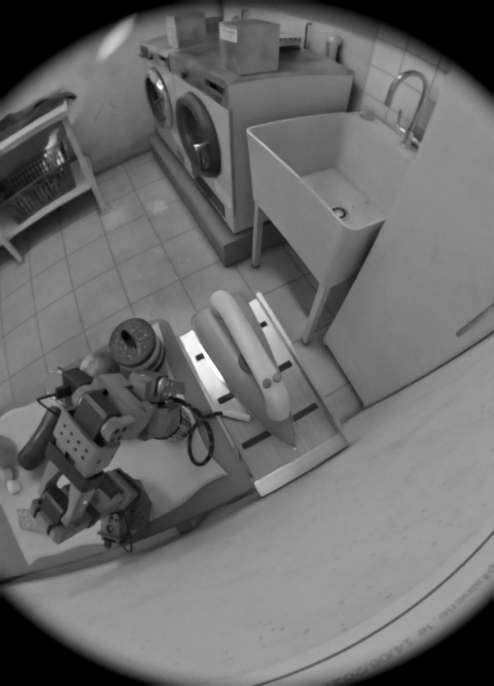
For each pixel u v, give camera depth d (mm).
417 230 622
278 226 1122
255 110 896
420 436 265
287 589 120
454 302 615
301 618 86
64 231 1831
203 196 1634
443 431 224
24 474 479
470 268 524
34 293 1658
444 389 407
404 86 737
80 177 1692
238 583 156
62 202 1614
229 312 453
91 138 1716
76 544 438
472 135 341
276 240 1694
